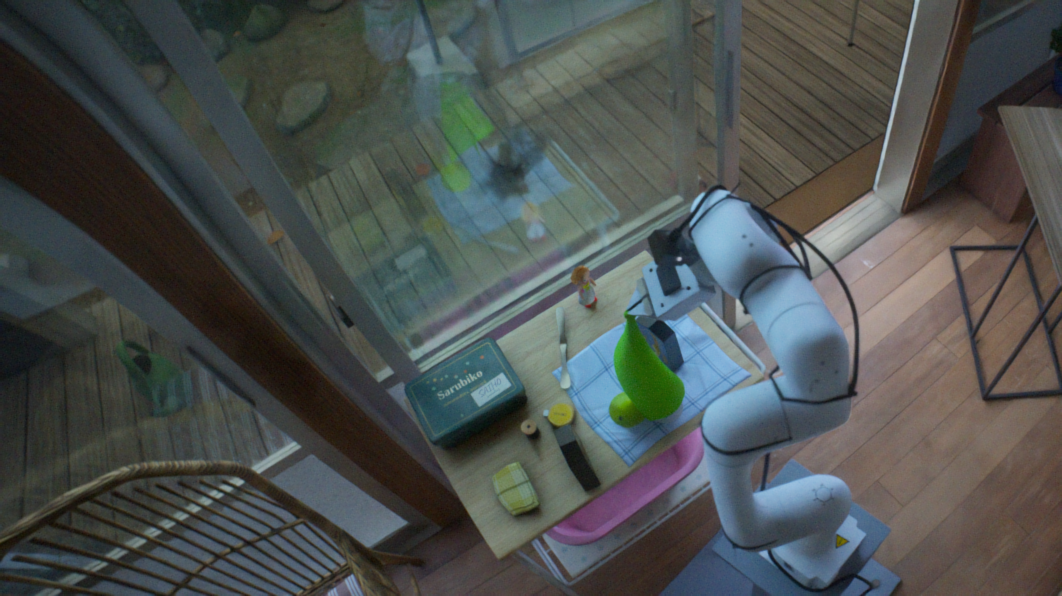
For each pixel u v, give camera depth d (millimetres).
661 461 1684
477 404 1149
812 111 2760
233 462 983
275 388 1003
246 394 991
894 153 2282
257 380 965
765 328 763
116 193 651
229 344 887
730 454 737
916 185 2336
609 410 1162
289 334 977
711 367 1272
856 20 3184
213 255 791
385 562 1374
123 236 683
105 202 647
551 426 1187
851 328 2132
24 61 534
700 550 1688
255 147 773
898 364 2051
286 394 1029
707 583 1620
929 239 2359
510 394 1164
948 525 1728
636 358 1037
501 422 1187
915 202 2435
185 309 800
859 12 3229
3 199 600
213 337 859
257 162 787
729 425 738
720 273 796
